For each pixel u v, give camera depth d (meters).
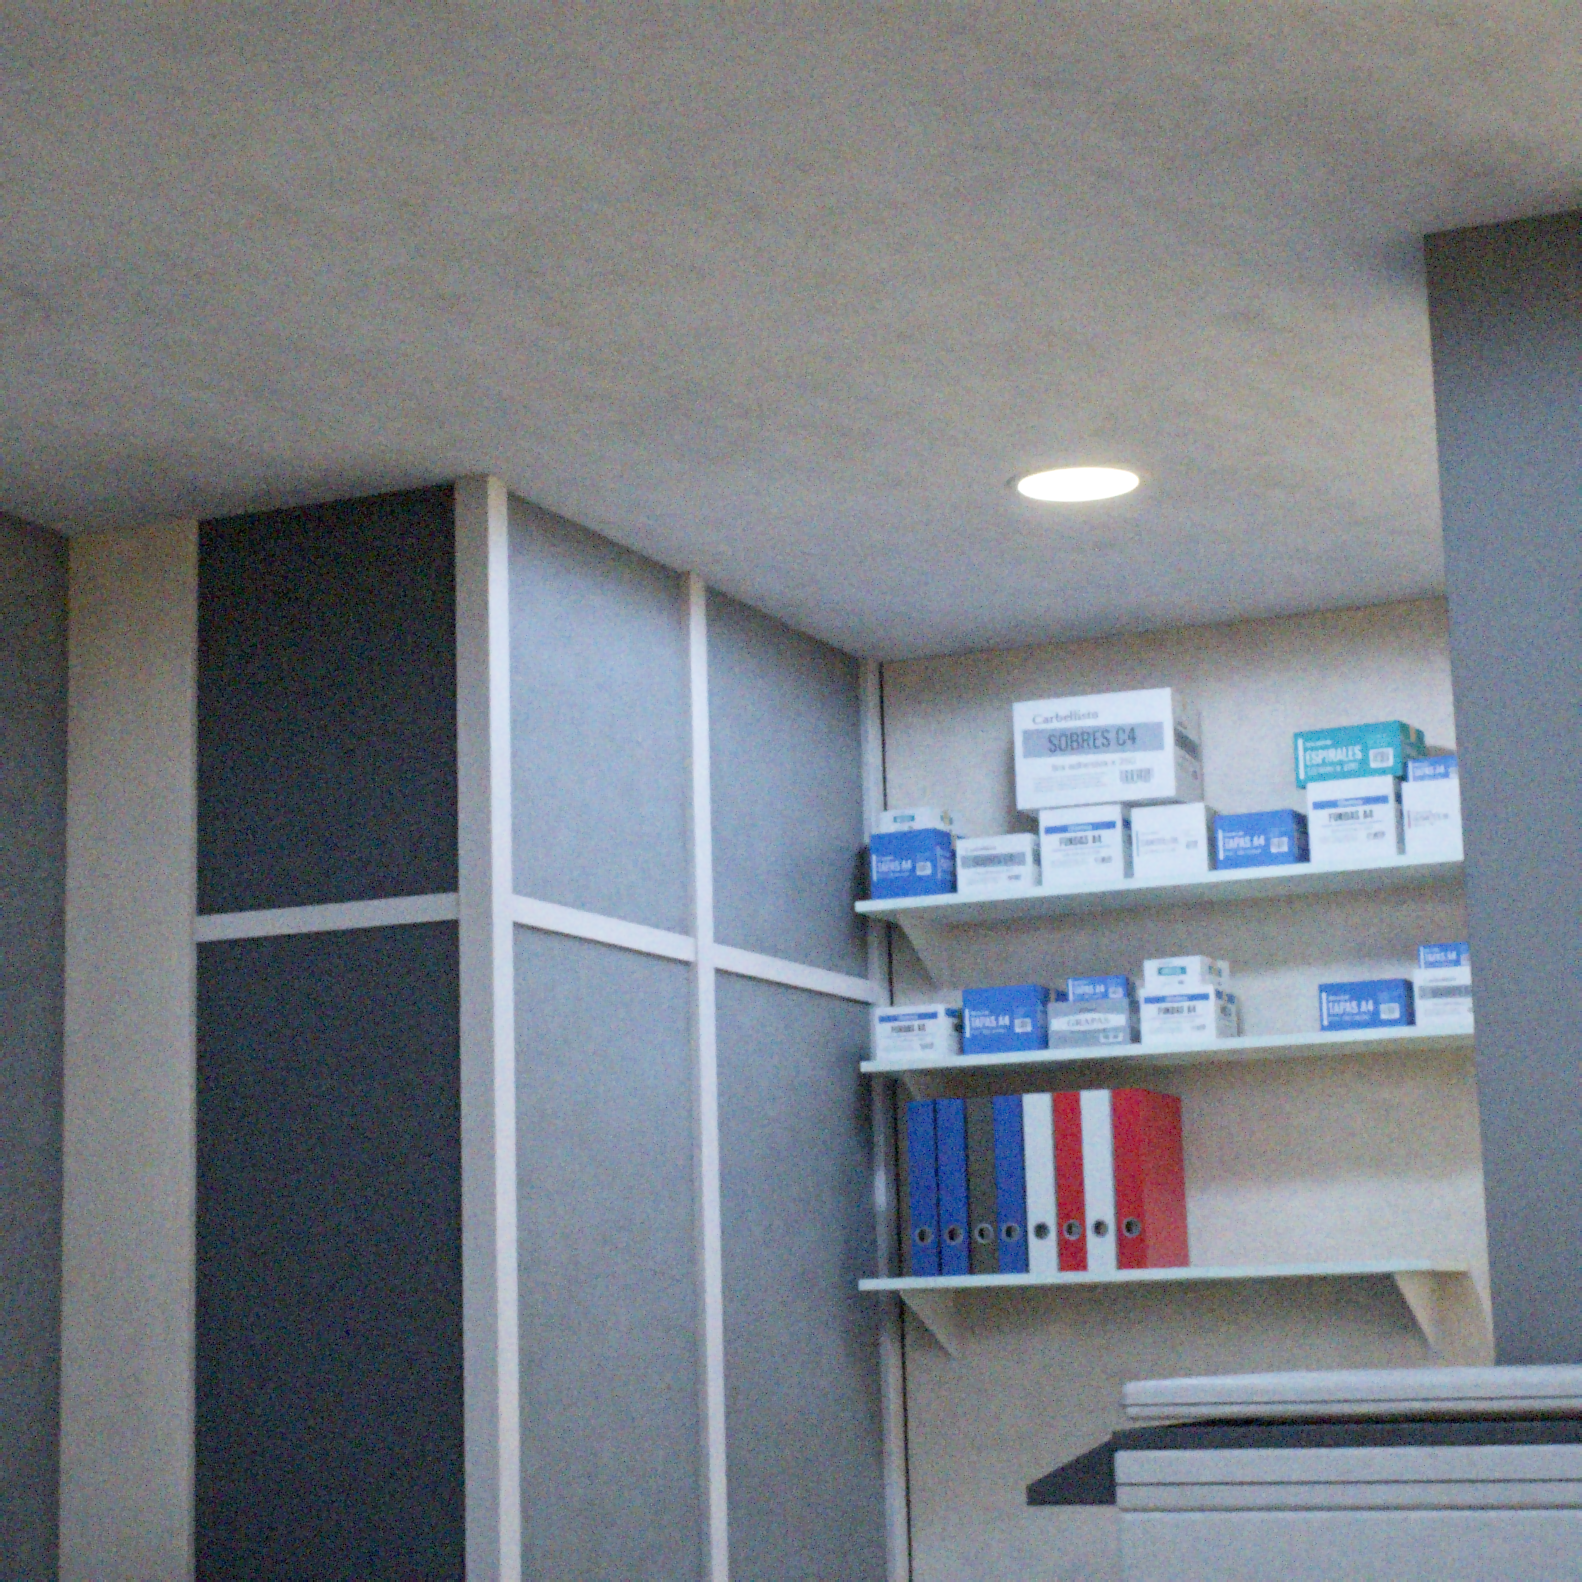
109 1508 4.961
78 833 5.165
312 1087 4.947
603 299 4.155
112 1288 5.016
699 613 5.625
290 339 4.282
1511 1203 3.782
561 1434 4.927
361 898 4.960
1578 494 3.871
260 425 4.670
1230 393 4.645
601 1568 5.006
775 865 5.878
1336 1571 3.107
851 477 5.036
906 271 4.080
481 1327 4.749
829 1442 5.861
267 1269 4.932
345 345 4.314
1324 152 3.709
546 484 5.028
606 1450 5.058
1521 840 3.838
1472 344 3.949
